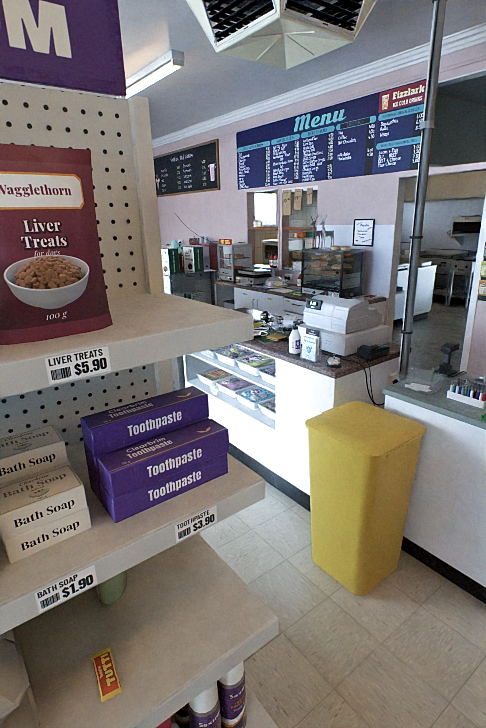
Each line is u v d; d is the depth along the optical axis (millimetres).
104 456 542
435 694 1617
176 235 7790
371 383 2445
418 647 1794
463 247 8607
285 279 5639
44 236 433
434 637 1834
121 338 460
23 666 497
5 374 391
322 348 2551
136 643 636
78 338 464
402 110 3944
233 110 5645
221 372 3627
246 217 6071
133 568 773
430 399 2018
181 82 4437
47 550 493
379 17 3088
